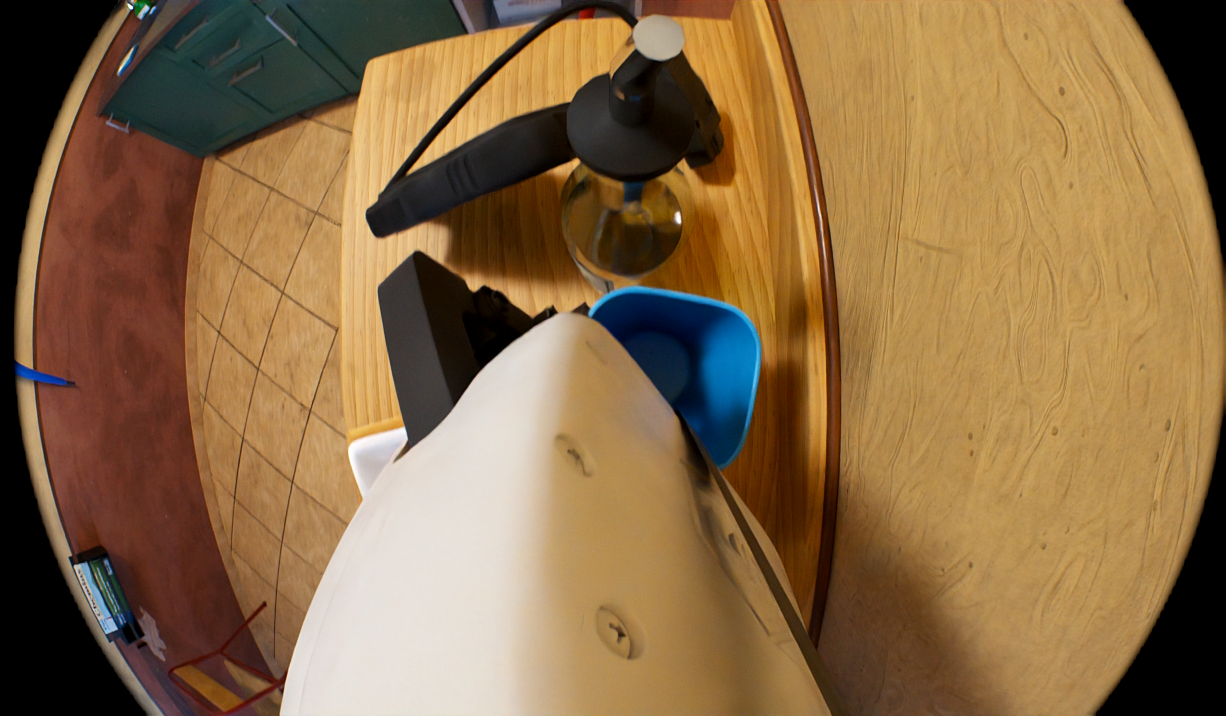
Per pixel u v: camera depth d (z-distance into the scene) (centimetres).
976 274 10.2
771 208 24.3
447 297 9.0
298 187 126.4
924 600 11.5
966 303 10.8
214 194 126.6
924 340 13.3
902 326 14.7
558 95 25.7
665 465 6.8
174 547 89.4
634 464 5.7
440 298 8.7
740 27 24.0
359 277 25.6
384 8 80.8
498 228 25.6
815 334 20.5
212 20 51.3
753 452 25.5
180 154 102.2
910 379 14.2
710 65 25.8
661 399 10.1
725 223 25.6
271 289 126.0
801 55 19.6
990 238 9.3
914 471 13.7
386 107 25.8
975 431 10.4
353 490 125.1
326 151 126.5
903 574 13.3
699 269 25.6
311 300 125.9
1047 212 6.8
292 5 64.8
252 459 125.3
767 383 25.5
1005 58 6.5
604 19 25.9
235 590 118.0
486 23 111.8
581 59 25.8
